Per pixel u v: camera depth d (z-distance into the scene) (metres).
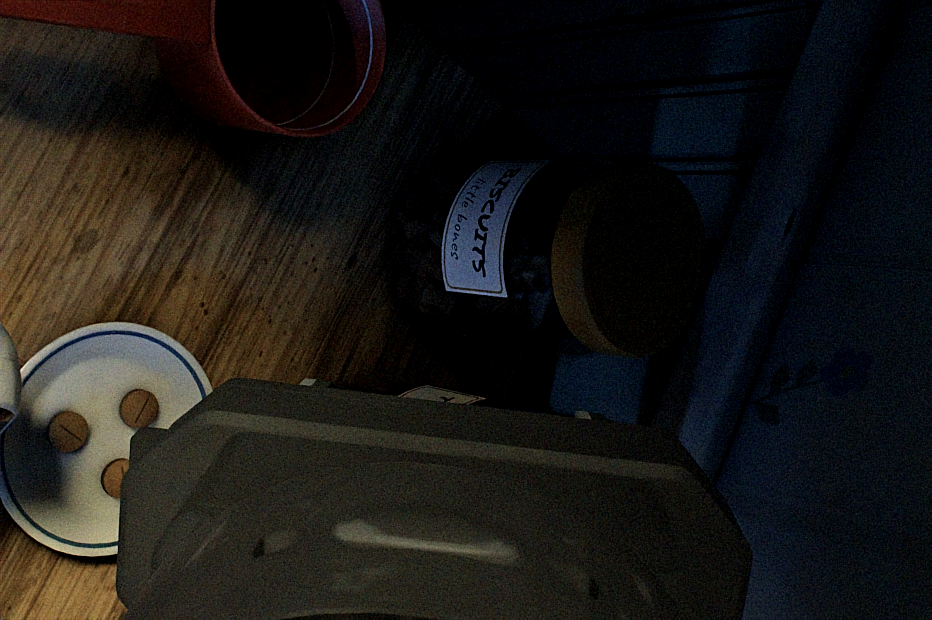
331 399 0.224
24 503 0.464
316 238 0.558
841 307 0.556
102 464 0.491
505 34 0.875
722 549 0.210
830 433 0.526
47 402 0.473
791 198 0.582
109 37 0.483
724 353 0.561
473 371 0.632
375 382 0.575
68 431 0.473
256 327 0.541
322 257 0.561
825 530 0.504
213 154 0.519
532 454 0.208
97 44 0.480
